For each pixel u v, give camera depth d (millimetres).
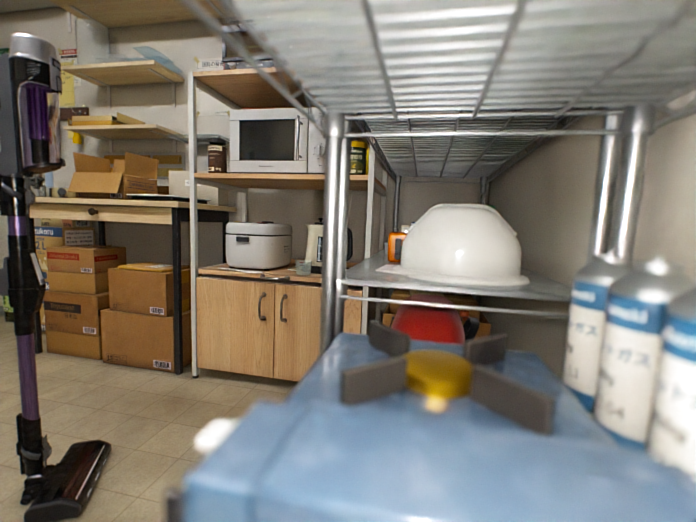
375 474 176
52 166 805
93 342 1692
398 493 164
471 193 1649
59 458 1010
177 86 1908
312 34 1725
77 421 1192
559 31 294
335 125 501
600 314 388
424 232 659
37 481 863
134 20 1869
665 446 254
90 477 902
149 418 1227
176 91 1912
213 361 1518
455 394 320
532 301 887
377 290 1764
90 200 1534
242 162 1449
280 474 174
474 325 773
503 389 290
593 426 282
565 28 283
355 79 404
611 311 335
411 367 341
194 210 1456
